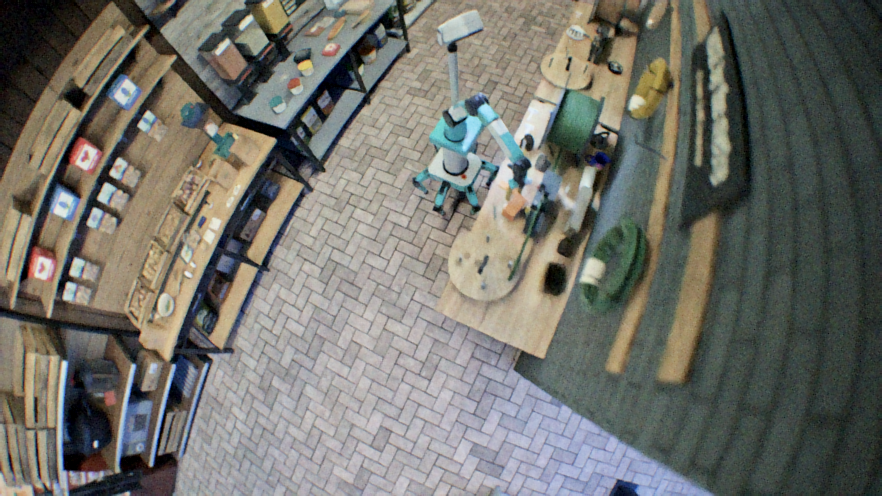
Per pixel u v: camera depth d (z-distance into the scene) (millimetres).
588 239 1792
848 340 173
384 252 2649
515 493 2118
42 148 630
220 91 1922
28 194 685
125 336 1704
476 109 1431
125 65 1055
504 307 1708
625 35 2243
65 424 944
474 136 1941
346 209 2763
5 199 509
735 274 459
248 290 2615
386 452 2244
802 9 259
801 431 195
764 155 434
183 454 2171
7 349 565
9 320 604
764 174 428
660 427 495
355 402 2352
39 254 783
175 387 2257
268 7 1642
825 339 213
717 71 638
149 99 1362
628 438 581
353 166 2872
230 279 2440
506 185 1868
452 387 2362
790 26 316
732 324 422
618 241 1021
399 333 2480
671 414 484
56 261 916
